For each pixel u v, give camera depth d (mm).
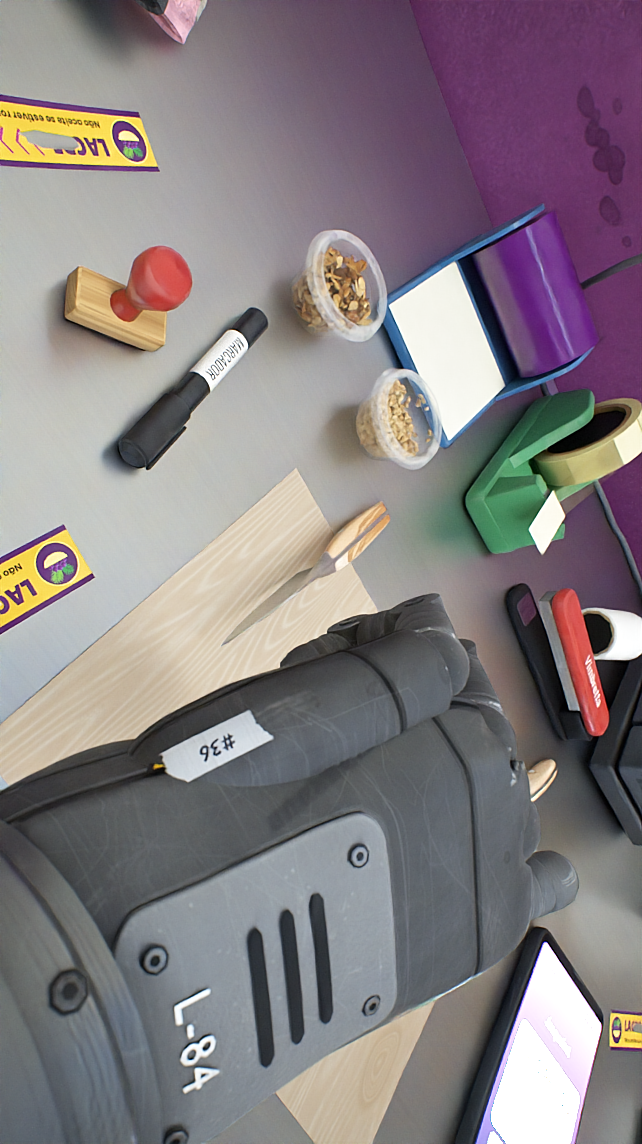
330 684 115
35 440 359
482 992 555
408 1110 490
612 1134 654
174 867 96
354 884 107
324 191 519
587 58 576
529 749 631
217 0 467
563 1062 597
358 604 502
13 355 356
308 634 467
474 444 618
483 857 123
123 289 368
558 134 611
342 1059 454
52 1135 69
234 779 105
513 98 614
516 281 573
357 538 478
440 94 628
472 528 605
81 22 401
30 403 359
